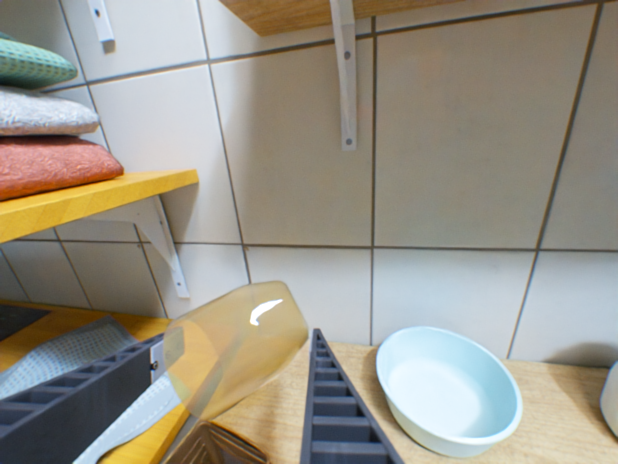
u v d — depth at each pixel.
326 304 0.410
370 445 0.059
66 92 0.369
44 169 0.230
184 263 0.444
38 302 0.593
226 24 0.292
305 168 0.335
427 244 0.337
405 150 0.300
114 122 0.371
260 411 0.325
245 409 0.329
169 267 0.442
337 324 0.420
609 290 0.308
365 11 0.244
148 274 0.473
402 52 0.266
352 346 0.413
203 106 0.333
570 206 0.284
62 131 0.259
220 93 0.322
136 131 0.369
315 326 0.432
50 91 0.376
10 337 0.481
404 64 0.269
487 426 0.282
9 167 0.207
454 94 0.270
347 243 0.361
